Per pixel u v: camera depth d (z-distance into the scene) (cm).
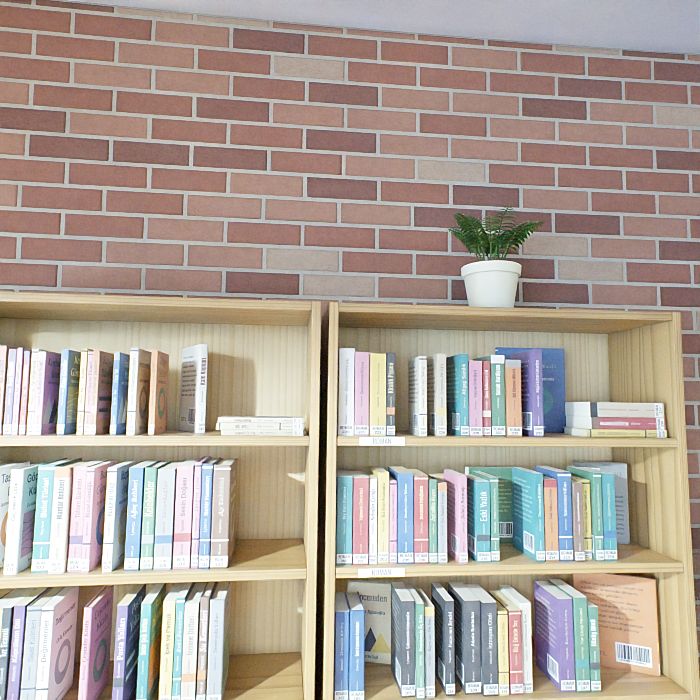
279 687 134.3
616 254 175.3
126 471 134.1
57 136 159.4
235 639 151.8
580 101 178.7
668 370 144.2
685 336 175.5
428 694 130.6
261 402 158.0
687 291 176.8
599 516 138.4
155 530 126.8
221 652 126.5
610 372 169.6
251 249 162.7
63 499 124.7
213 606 127.1
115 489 126.2
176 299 129.7
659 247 177.3
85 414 128.2
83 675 122.1
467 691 132.3
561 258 173.5
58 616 125.6
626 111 180.1
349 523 132.1
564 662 134.9
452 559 136.8
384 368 135.6
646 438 139.6
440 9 164.5
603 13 166.1
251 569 127.0
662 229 177.8
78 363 134.9
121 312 139.6
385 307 135.1
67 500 124.9
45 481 125.9
